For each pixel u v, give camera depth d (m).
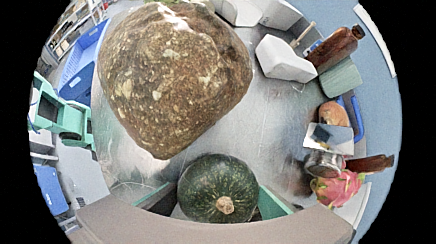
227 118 0.134
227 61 0.075
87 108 0.319
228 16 0.170
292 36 0.263
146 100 0.055
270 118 0.148
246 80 0.090
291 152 0.145
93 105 0.097
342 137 0.084
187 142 0.079
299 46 0.252
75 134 0.221
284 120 0.154
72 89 0.284
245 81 0.090
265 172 0.129
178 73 0.055
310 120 0.172
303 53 0.235
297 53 0.228
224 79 0.067
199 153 0.118
